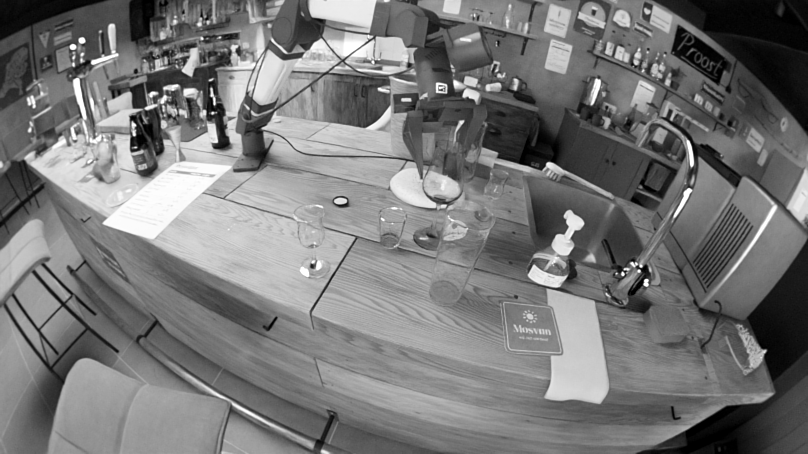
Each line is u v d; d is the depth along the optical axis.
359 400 0.710
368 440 1.004
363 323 0.376
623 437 0.552
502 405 0.524
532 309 0.421
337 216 0.545
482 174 0.761
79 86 0.582
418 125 0.383
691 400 0.304
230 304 0.569
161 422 0.360
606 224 0.797
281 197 0.573
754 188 0.302
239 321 0.613
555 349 0.366
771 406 0.497
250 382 1.010
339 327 0.375
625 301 0.441
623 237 0.700
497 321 0.402
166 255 0.427
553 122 2.537
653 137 2.136
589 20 1.819
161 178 0.586
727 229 0.381
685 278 0.502
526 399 0.487
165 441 0.336
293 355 0.629
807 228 0.404
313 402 0.870
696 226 0.491
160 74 2.662
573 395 0.323
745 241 0.322
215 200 0.541
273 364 0.729
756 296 0.351
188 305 0.687
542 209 0.846
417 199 0.591
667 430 0.497
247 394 1.058
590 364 0.347
